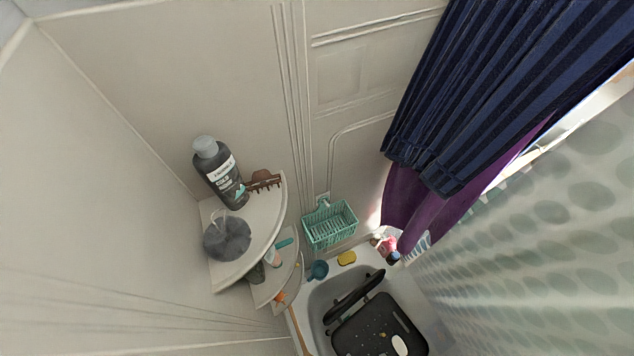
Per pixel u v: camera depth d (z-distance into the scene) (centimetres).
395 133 63.9
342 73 42.5
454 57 42.8
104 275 19.5
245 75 35.3
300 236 97.5
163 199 35.8
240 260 44.7
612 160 33.9
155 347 22.1
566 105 36.9
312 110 46.6
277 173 54.0
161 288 26.6
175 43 28.6
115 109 31.2
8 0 21.1
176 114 35.4
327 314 92.9
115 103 30.8
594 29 26.7
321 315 156.0
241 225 42.6
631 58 29.3
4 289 12.6
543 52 31.3
